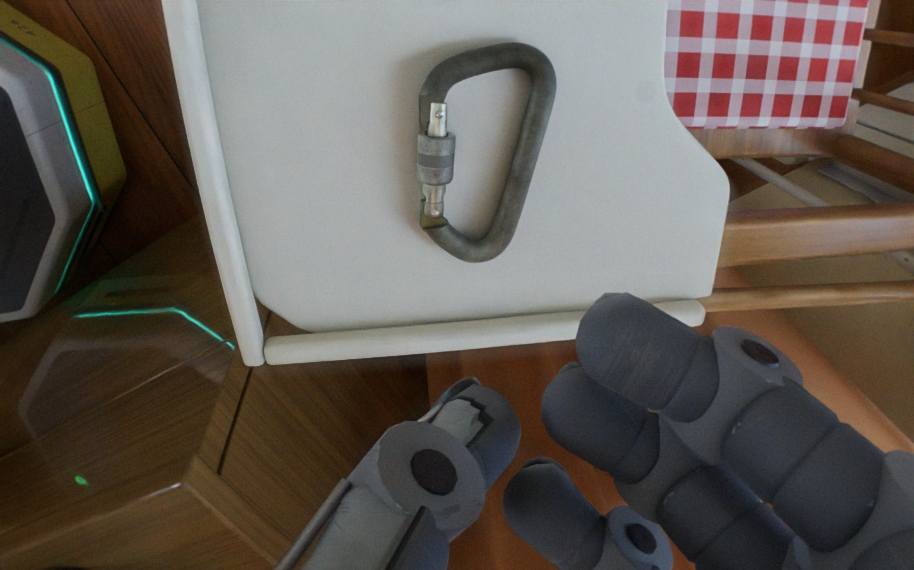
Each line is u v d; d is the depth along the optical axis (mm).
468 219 268
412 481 75
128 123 947
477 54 220
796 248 307
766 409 67
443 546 71
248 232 261
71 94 786
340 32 222
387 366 667
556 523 92
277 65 226
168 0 196
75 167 789
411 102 239
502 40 229
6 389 651
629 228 277
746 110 425
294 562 65
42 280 808
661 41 233
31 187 731
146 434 340
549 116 238
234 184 249
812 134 467
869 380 584
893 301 299
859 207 307
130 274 800
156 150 977
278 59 225
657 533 96
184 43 205
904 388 551
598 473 459
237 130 238
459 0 220
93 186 834
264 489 331
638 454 87
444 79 222
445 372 748
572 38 230
